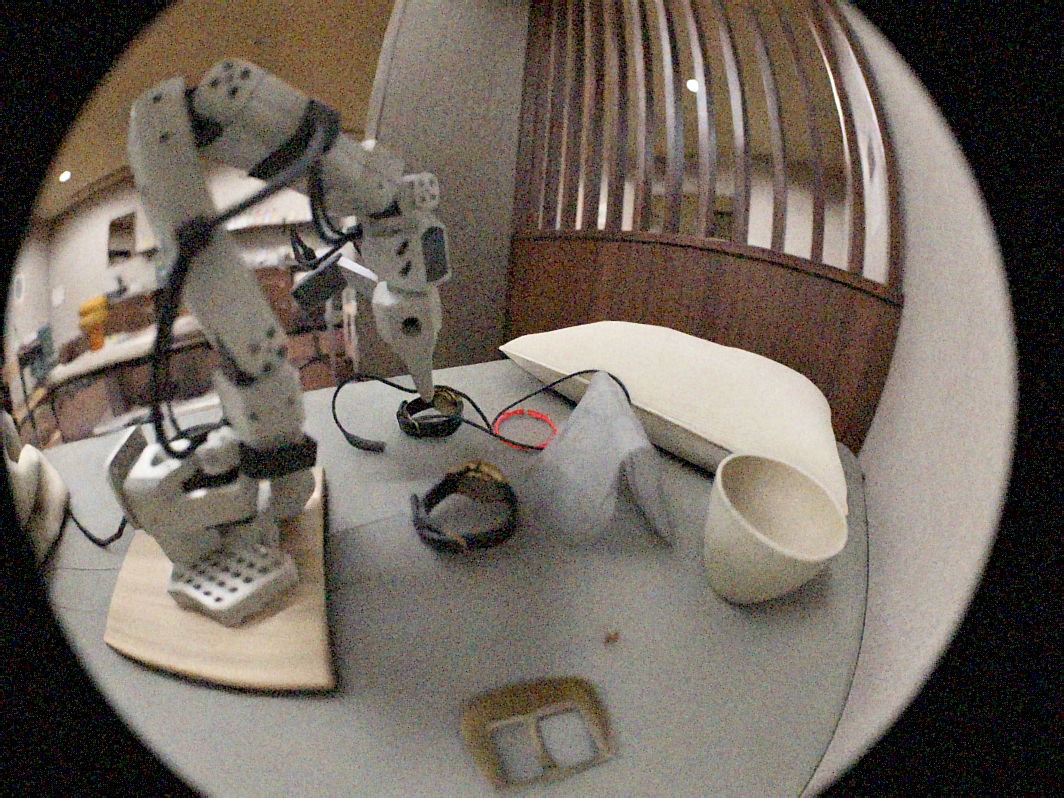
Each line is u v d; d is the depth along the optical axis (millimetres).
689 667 101
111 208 1011
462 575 162
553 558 179
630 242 822
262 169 98
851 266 352
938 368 110
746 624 116
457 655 115
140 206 1392
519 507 222
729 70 390
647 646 118
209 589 84
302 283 189
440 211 1021
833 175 1362
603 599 149
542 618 138
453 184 1004
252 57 747
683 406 254
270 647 83
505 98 948
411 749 65
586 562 176
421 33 637
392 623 126
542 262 1143
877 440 293
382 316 201
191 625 68
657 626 129
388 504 210
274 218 2668
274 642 86
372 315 1023
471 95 873
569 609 144
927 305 142
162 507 78
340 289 203
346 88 1649
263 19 445
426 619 132
